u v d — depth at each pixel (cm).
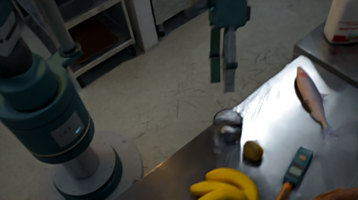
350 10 99.3
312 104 94.5
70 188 164.8
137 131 201.1
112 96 219.9
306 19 248.1
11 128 120.1
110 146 177.5
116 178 172.3
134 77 228.5
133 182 175.9
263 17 254.0
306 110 96.0
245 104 99.4
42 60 115.2
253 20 253.0
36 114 115.0
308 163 84.2
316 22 245.0
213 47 85.3
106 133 196.6
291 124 93.7
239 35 244.3
